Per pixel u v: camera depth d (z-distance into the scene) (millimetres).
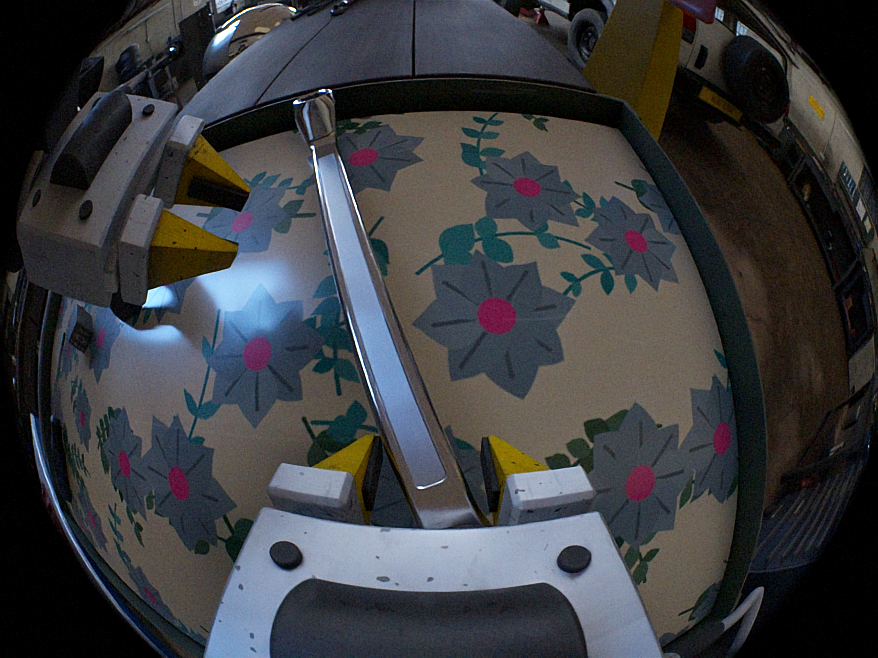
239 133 210
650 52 316
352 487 65
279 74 272
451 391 135
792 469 720
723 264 143
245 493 110
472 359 141
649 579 92
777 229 1494
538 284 157
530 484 64
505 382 137
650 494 114
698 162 1642
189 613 58
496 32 326
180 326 142
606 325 149
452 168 189
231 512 104
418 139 202
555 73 262
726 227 1374
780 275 1275
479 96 219
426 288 154
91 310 142
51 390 93
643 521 108
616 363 141
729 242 1323
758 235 1402
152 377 127
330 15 419
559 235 170
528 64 268
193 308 147
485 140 204
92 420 104
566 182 189
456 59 263
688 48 835
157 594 53
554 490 61
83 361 122
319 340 142
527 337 146
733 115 1094
